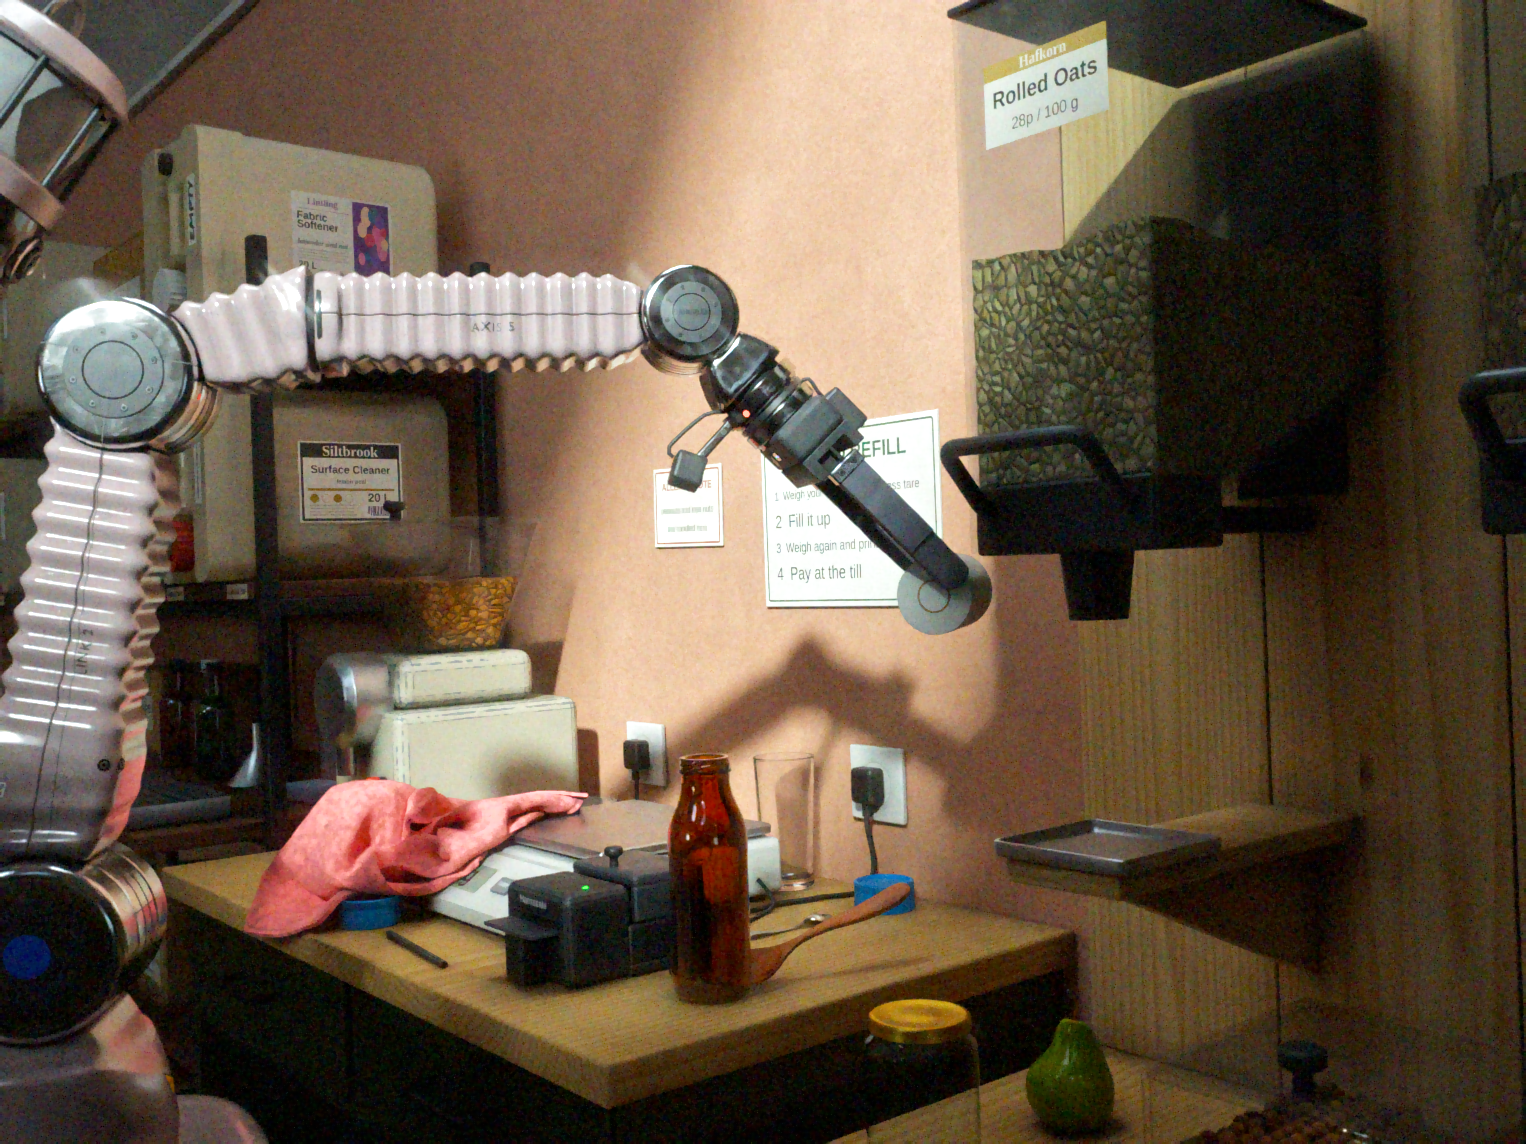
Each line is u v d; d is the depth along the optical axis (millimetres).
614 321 1062
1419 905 1130
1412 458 1125
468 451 2373
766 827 1593
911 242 1571
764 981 1278
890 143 1592
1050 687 1438
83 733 991
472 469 2364
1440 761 1114
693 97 1870
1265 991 1237
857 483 1064
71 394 986
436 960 1367
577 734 2133
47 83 1113
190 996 2538
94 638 1001
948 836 1553
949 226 1527
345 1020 1521
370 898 1553
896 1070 1282
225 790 2366
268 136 3019
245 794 2311
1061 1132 1169
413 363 1055
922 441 1559
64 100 1126
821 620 1703
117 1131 984
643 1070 1095
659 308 1063
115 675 1005
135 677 1044
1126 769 1343
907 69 1569
